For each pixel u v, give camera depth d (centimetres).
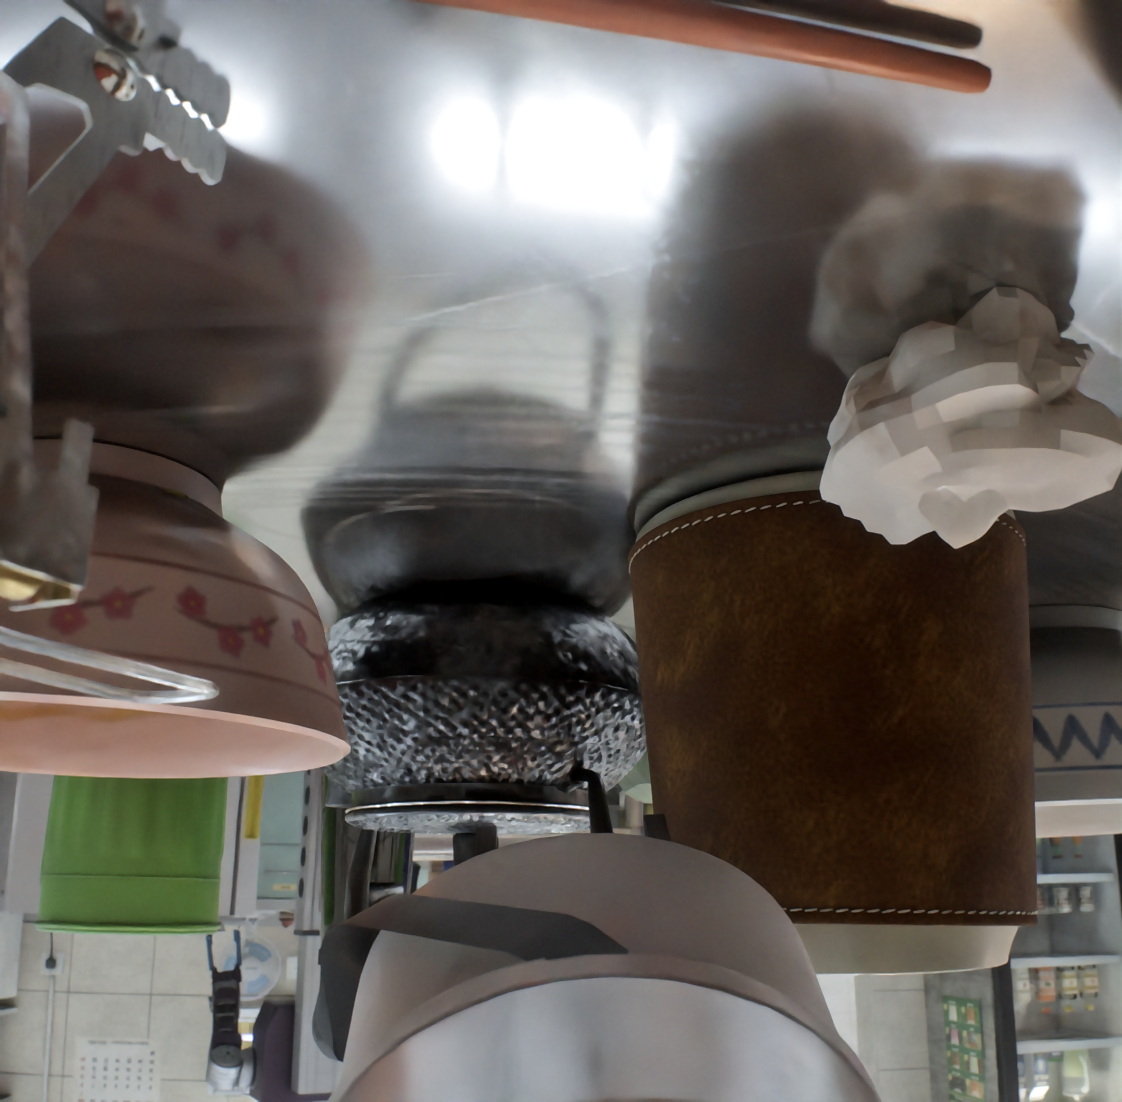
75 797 50.4
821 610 22.4
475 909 15.8
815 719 22.0
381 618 31.4
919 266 16.1
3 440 8.8
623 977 13.0
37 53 10.9
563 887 16.8
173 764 28.0
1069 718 29.8
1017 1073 383.8
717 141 13.5
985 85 11.9
